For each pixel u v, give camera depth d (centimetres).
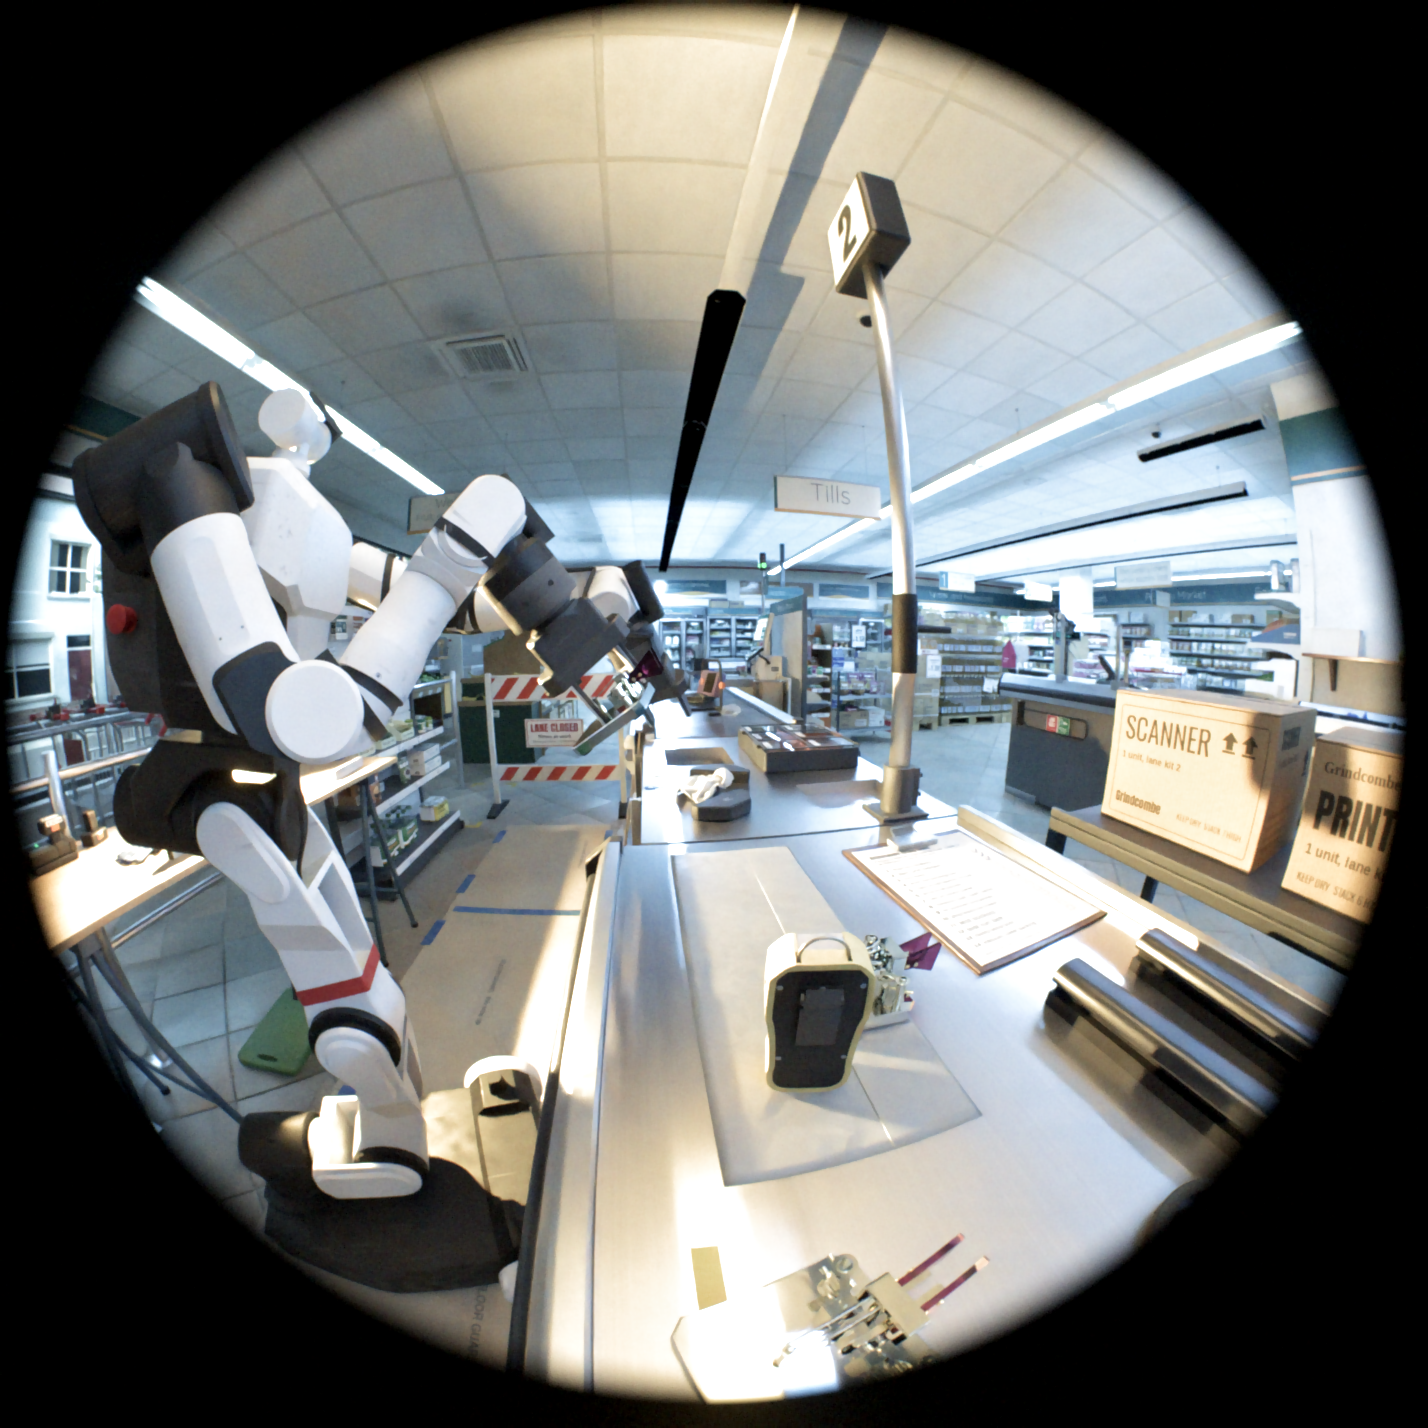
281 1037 85.6
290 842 42.9
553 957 158.8
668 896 55.8
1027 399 270.2
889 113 76.3
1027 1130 18.7
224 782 38.3
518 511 42.0
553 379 286.5
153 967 86.8
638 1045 31.3
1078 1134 16.7
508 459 429.0
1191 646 710.9
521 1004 130.7
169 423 17.3
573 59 56.5
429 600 37.3
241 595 24.1
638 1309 10.6
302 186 71.2
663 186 123.9
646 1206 17.3
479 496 39.0
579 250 160.5
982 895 49.7
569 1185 17.0
